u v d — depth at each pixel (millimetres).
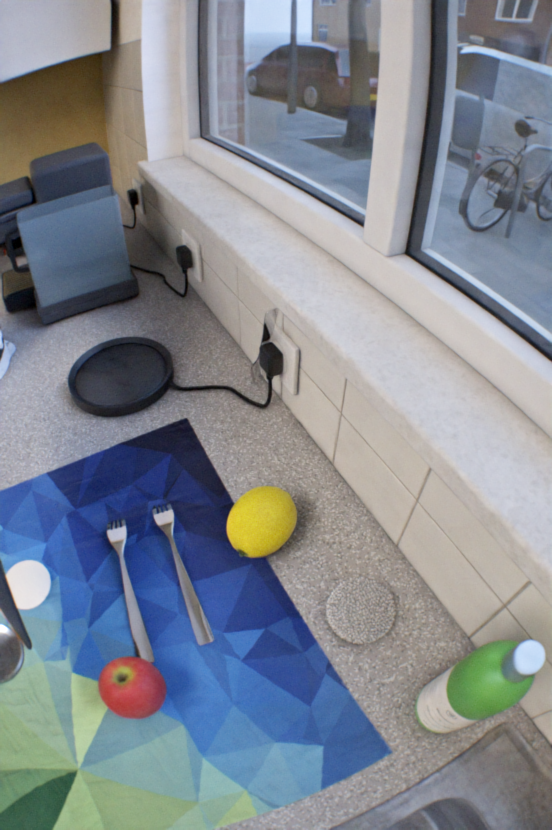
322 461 658
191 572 534
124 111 1039
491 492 359
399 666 456
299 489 623
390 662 459
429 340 500
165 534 568
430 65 368
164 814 316
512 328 433
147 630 479
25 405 722
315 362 598
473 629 464
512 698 279
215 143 893
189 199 784
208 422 705
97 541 556
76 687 421
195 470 641
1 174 1211
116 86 1046
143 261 1065
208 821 315
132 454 657
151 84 844
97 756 361
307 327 529
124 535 549
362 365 466
